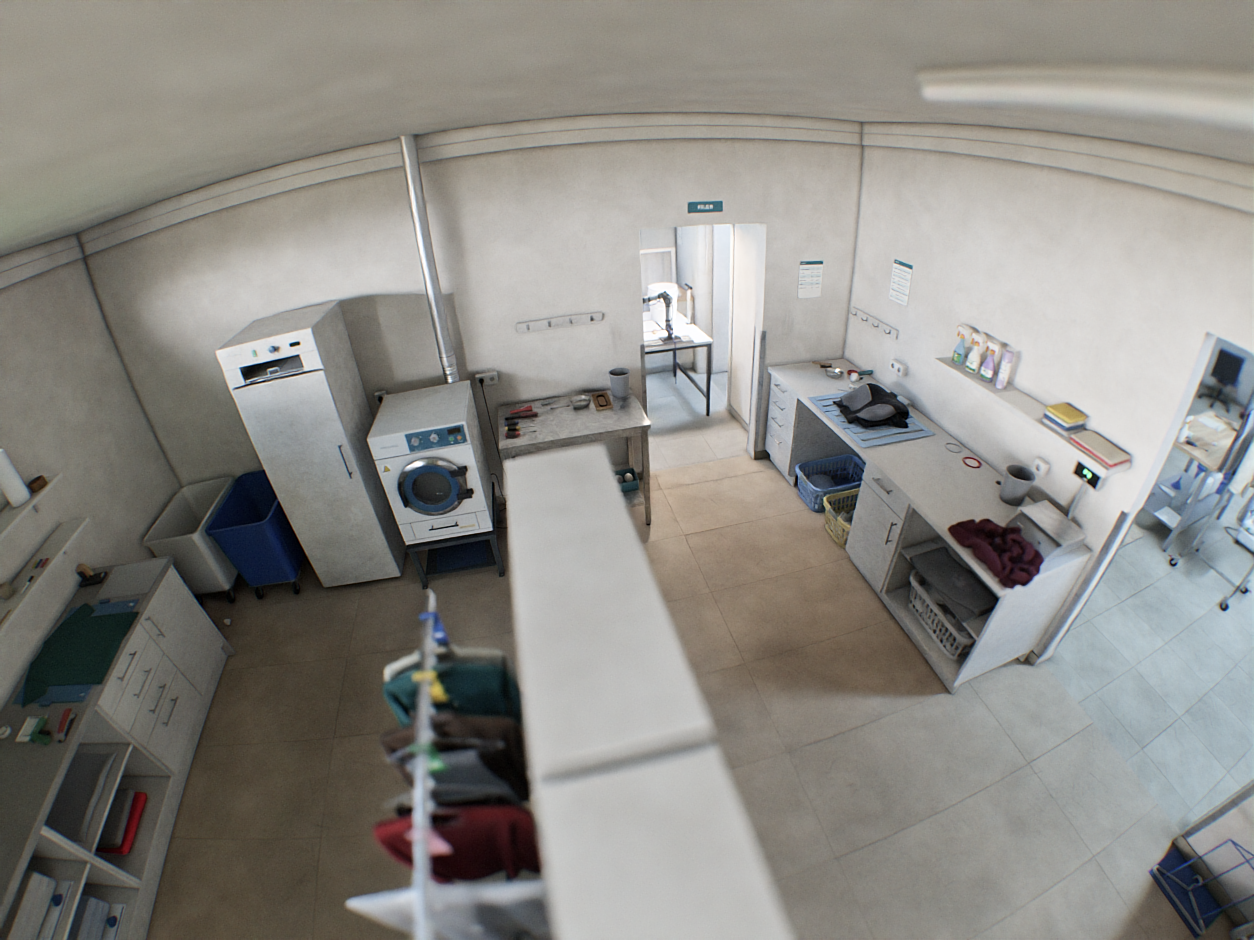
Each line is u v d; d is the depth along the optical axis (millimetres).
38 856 1244
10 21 197
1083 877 1591
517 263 3353
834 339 4230
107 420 2687
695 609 3297
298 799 2188
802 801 2201
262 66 607
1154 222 1555
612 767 1005
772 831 2092
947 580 2652
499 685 1773
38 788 1219
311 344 2602
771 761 2398
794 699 2692
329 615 3304
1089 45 528
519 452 3432
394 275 3185
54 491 2142
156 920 1498
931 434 3196
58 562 2095
